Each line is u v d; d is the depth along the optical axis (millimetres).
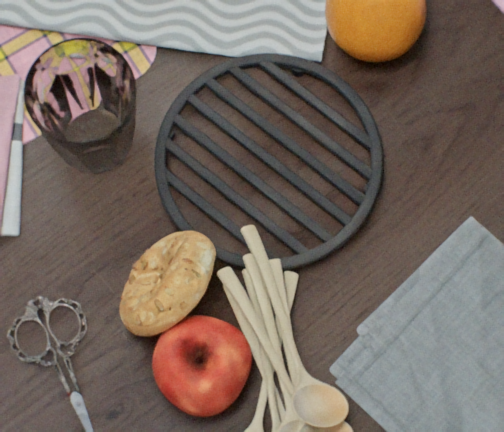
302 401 940
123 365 983
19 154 1028
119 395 976
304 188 1005
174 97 1050
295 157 1032
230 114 1044
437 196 1020
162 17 1061
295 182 1007
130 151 1036
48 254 1011
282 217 1017
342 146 1034
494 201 1018
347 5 995
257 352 975
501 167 1026
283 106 1027
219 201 1022
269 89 1050
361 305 994
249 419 968
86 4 1062
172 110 1027
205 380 918
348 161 1012
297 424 944
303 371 950
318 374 978
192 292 925
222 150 1016
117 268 1006
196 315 951
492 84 1048
